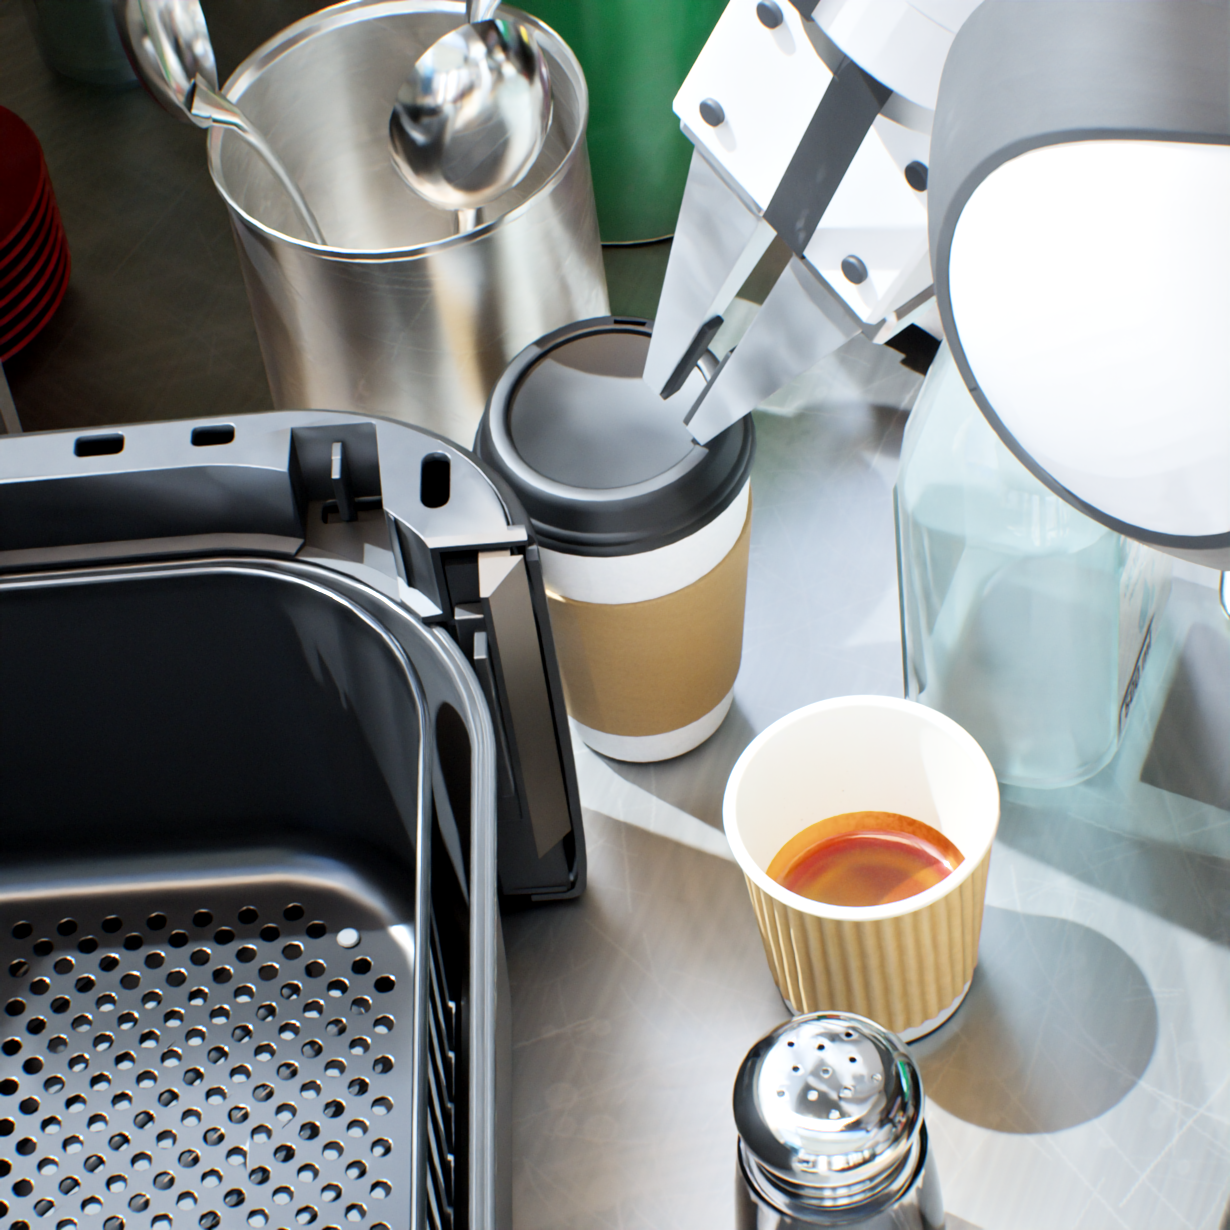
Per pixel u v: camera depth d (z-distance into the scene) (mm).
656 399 841
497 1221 768
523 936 879
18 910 879
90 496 812
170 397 1007
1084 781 891
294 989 873
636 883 885
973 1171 824
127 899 877
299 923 868
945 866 854
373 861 870
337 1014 850
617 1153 837
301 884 875
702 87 721
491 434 838
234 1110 851
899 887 852
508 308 882
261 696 839
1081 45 494
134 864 880
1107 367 502
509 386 845
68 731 848
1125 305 495
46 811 870
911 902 794
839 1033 753
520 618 797
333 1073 857
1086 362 504
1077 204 495
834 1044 752
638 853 891
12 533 822
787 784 842
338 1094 836
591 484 827
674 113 989
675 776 905
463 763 816
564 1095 849
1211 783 886
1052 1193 818
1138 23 488
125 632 823
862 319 723
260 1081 840
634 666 865
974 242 513
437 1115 793
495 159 827
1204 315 488
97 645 826
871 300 718
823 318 755
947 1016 849
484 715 786
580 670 872
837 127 683
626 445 833
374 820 858
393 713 811
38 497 812
